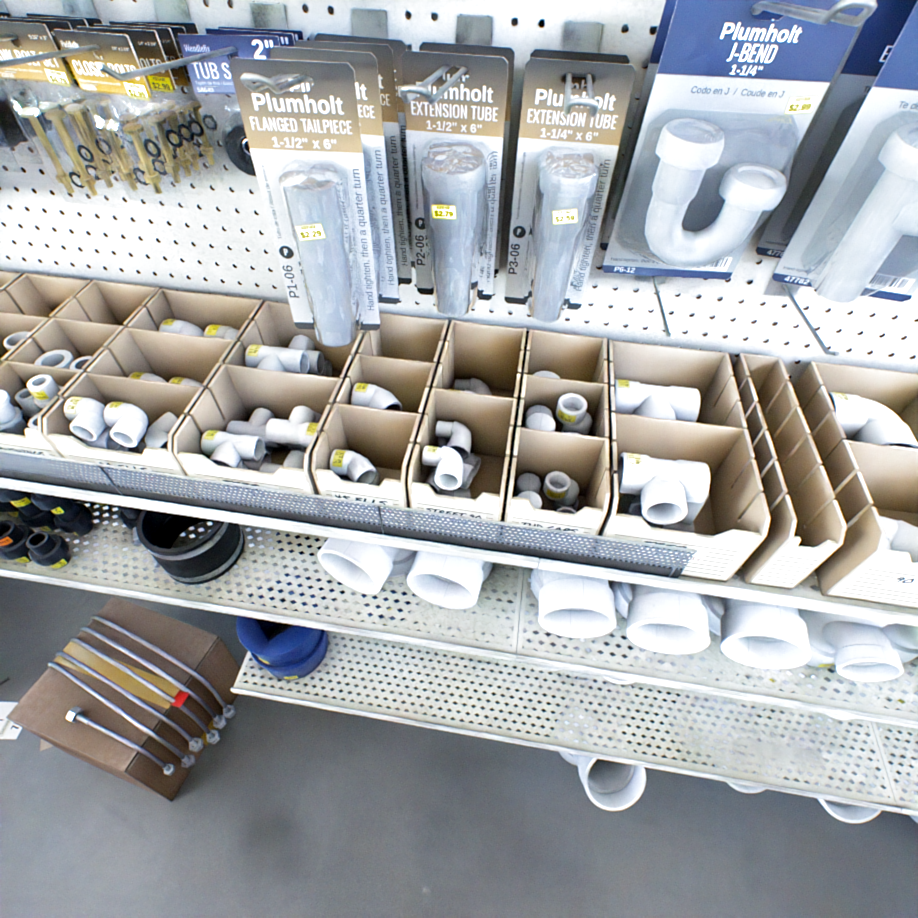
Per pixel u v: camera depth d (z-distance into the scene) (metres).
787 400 0.652
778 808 1.264
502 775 1.295
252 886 1.136
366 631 0.808
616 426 0.633
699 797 1.275
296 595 0.852
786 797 1.280
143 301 0.782
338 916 1.107
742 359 0.684
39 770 1.273
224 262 0.730
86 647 1.191
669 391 0.661
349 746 1.329
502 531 0.589
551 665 0.787
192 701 1.211
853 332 0.661
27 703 1.134
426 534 0.617
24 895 1.115
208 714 1.291
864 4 0.264
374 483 0.655
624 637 1.027
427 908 1.120
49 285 0.785
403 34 0.519
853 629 0.691
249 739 1.333
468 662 1.077
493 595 0.858
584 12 0.487
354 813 1.232
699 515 0.661
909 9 0.411
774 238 0.577
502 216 0.605
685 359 0.705
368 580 0.790
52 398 0.645
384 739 1.342
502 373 0.777
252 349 0.692
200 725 1.209
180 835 1.194
